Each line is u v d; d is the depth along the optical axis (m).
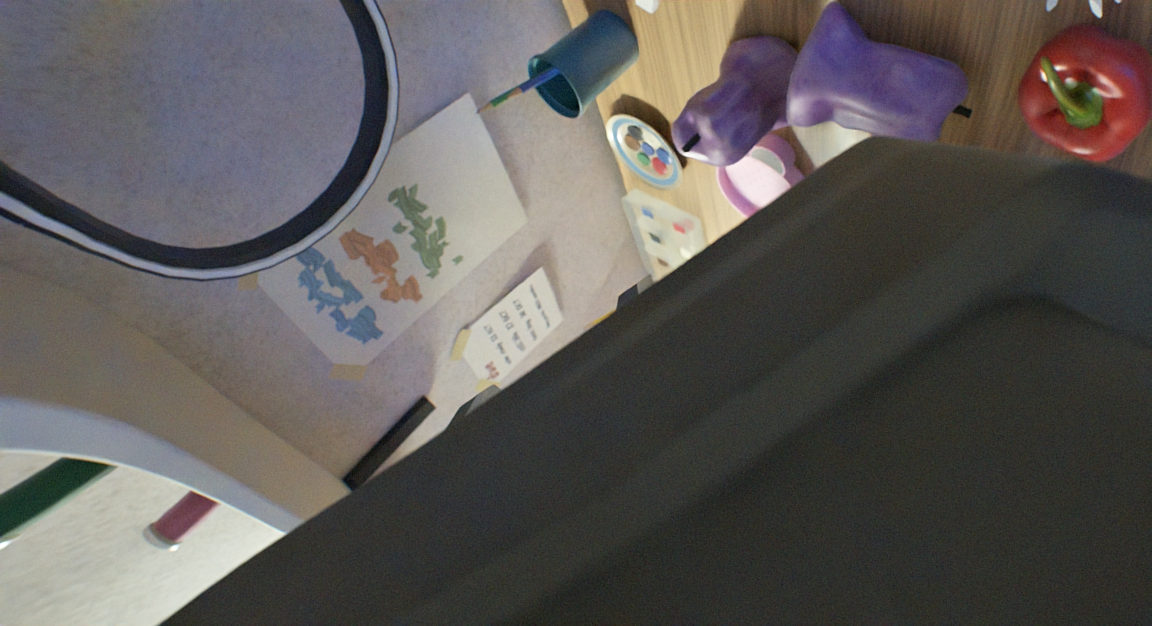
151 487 0.546
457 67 0.668
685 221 0.852
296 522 0.454
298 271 0.606
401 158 0.651
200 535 0.601
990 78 0.446
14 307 0.373
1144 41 0.351
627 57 0.676
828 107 0.461
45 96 0.403
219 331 0.556
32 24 0.390
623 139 0.827
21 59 0.392
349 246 0.641
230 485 0.397
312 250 0.610
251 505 0.416
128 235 0.358
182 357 0.532
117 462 0.337
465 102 0.684
